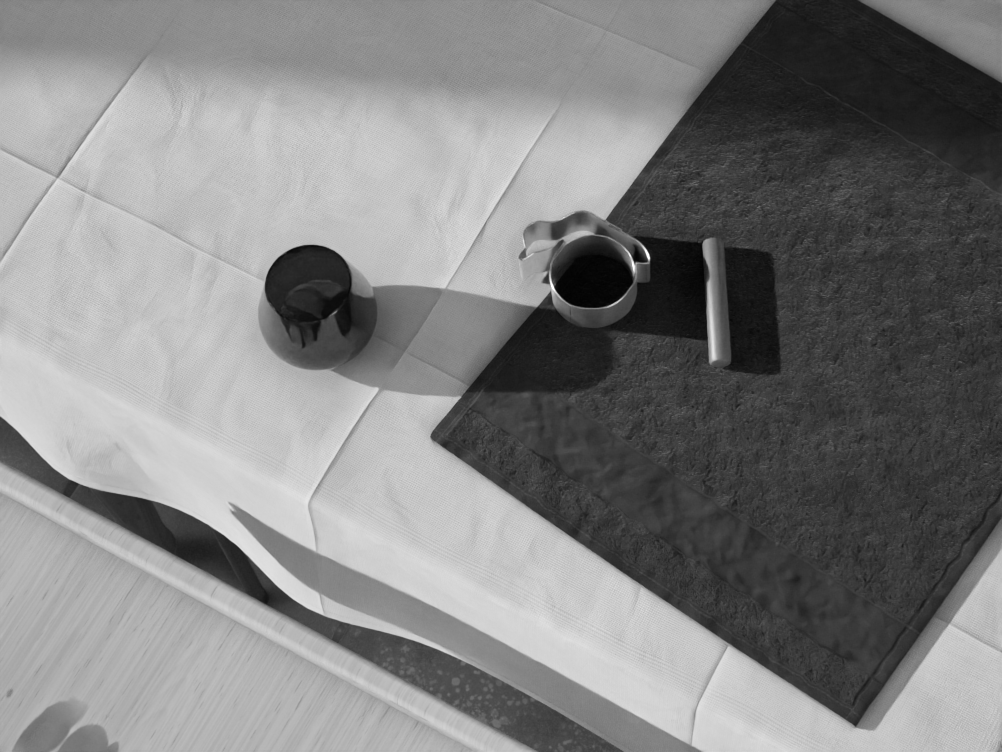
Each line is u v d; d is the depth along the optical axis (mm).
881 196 1313
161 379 1301
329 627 2022
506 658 1323
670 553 1235
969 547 1225
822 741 1192
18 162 1365
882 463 1247
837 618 1214
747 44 1360
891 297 1287
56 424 1376
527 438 1267
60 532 1284
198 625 1257
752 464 1252
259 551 1373
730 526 1239
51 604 1267
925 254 1296
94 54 1392
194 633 1255
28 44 1398
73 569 1275
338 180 1345
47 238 1342
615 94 1357
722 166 1328
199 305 1318
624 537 1240
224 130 1364
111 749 1231
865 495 1241
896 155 1323
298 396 1291
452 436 1270
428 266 1319
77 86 1383
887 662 1202
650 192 1324
